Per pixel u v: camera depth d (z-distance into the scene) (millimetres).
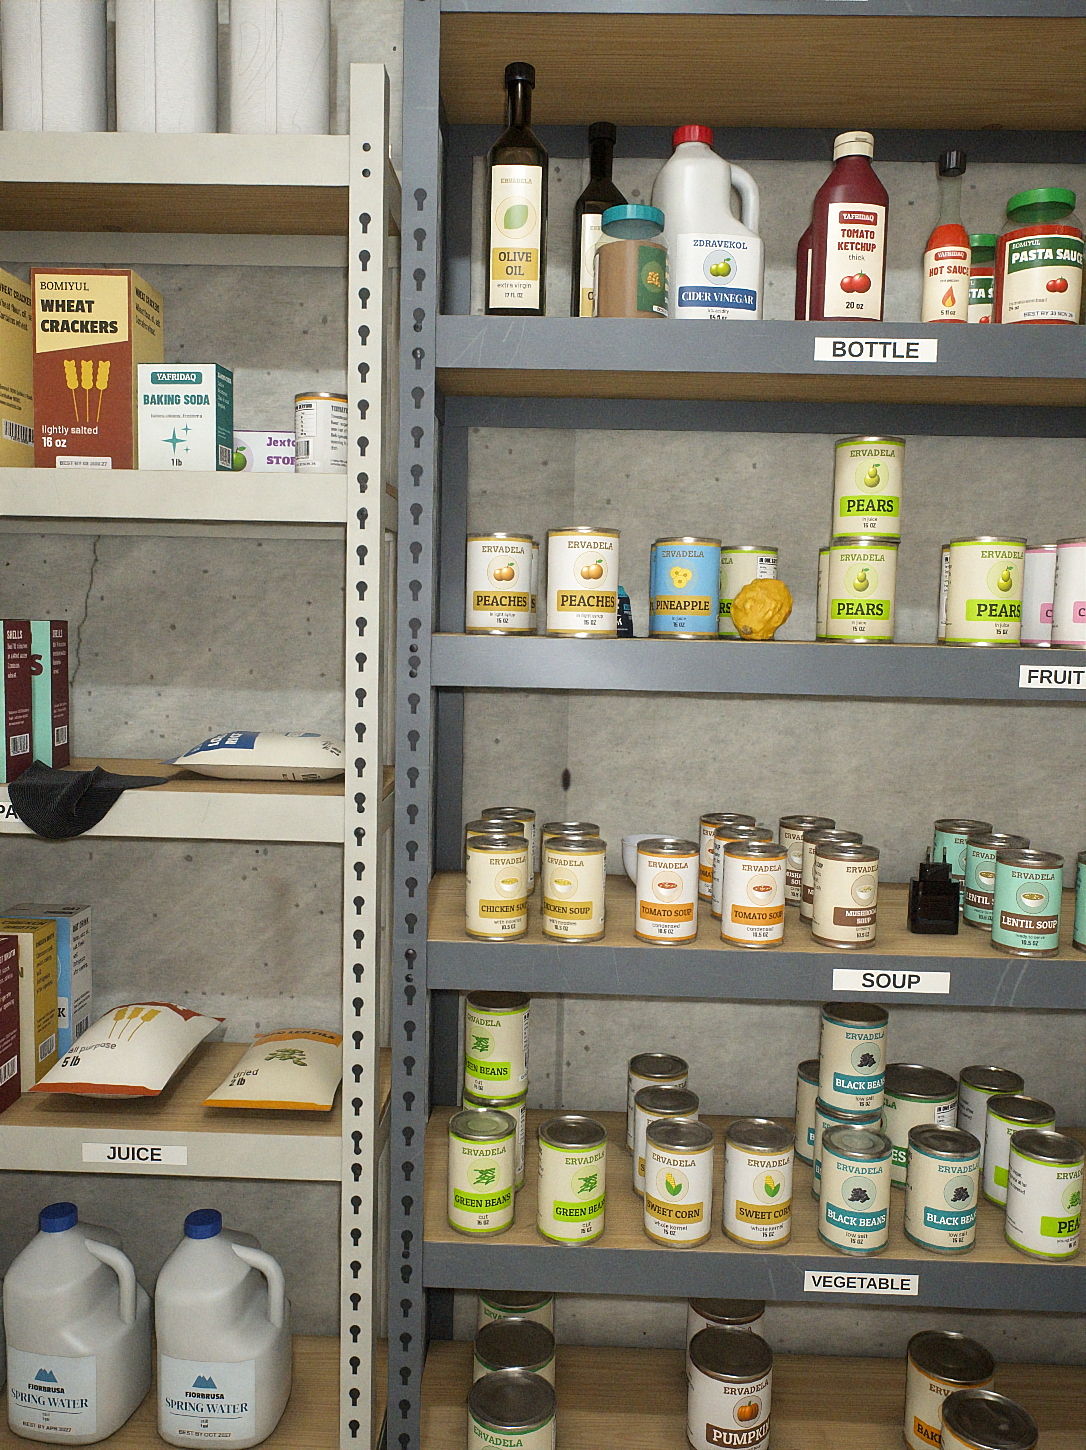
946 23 1201
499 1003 1339
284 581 1538
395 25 1471
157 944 1587
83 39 1288
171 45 1267
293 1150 1305
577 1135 1254
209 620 1545
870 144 1187
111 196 1365
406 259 1144
